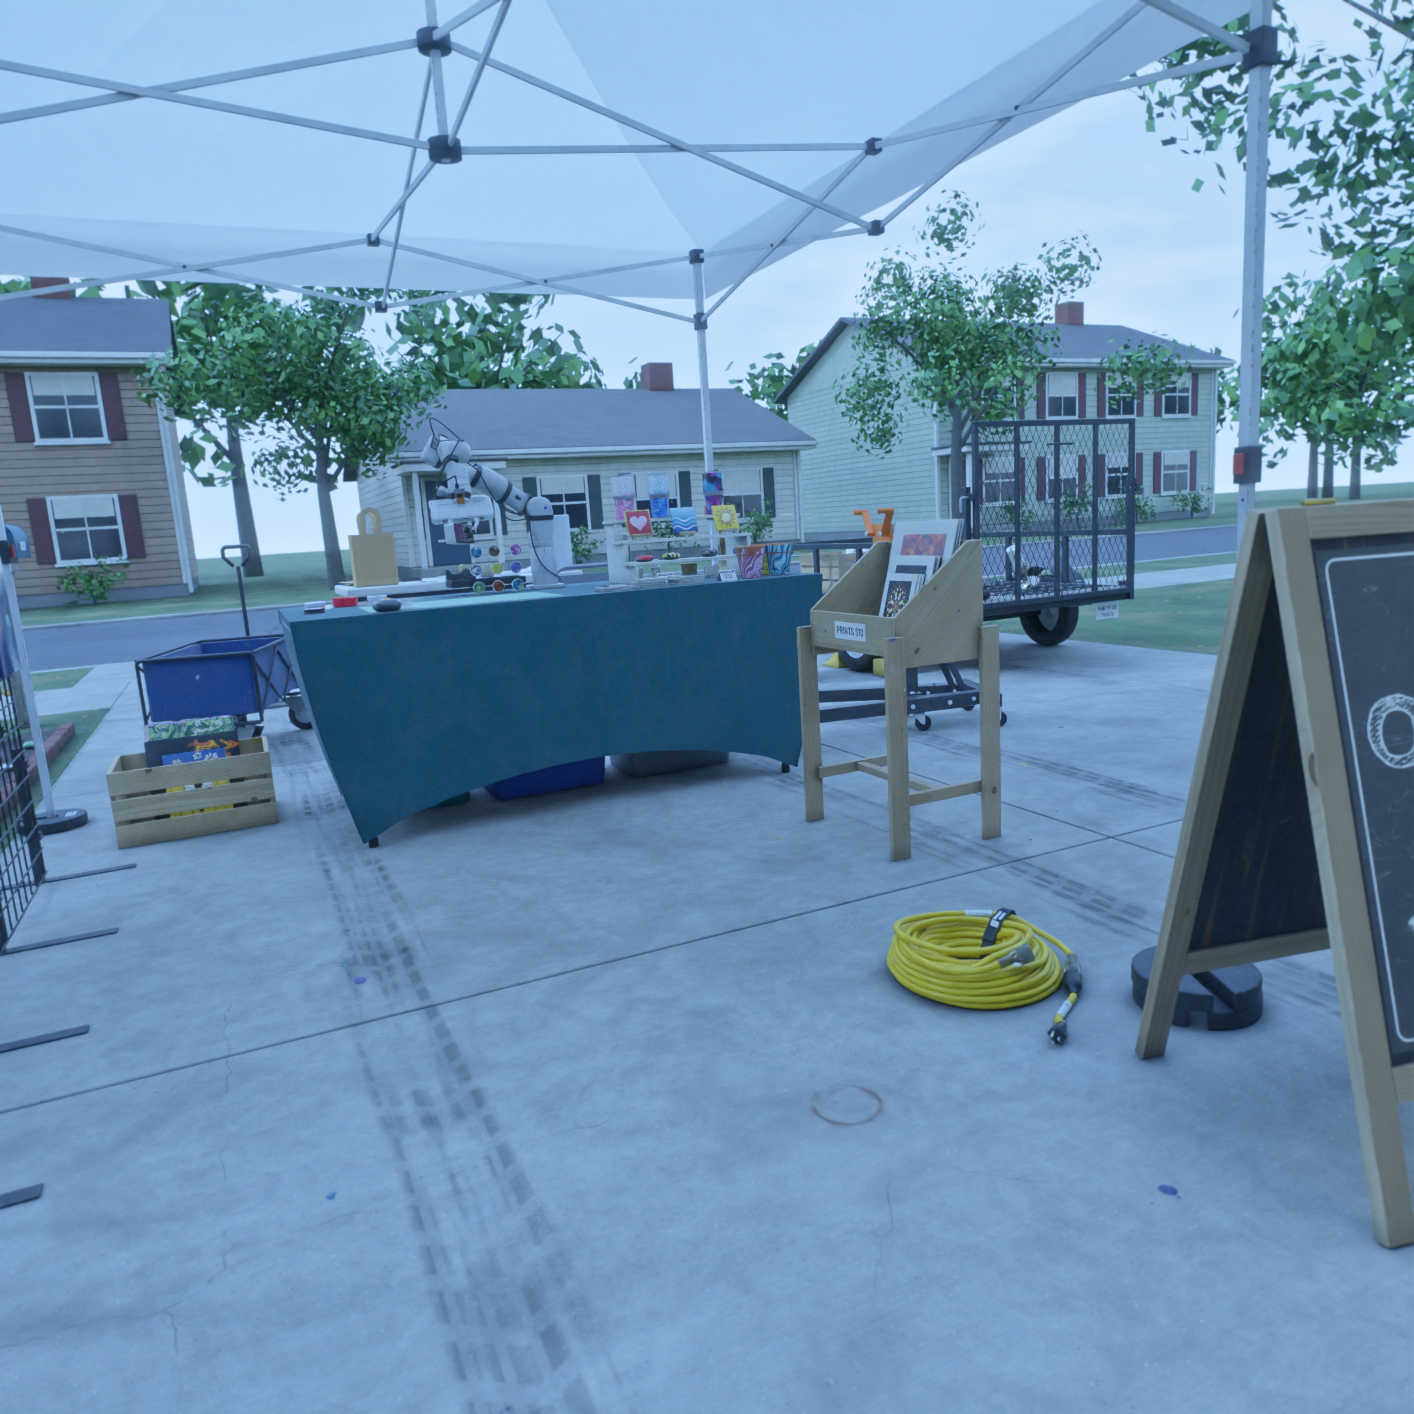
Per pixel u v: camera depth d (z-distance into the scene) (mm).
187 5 2950
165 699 4495
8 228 3450
